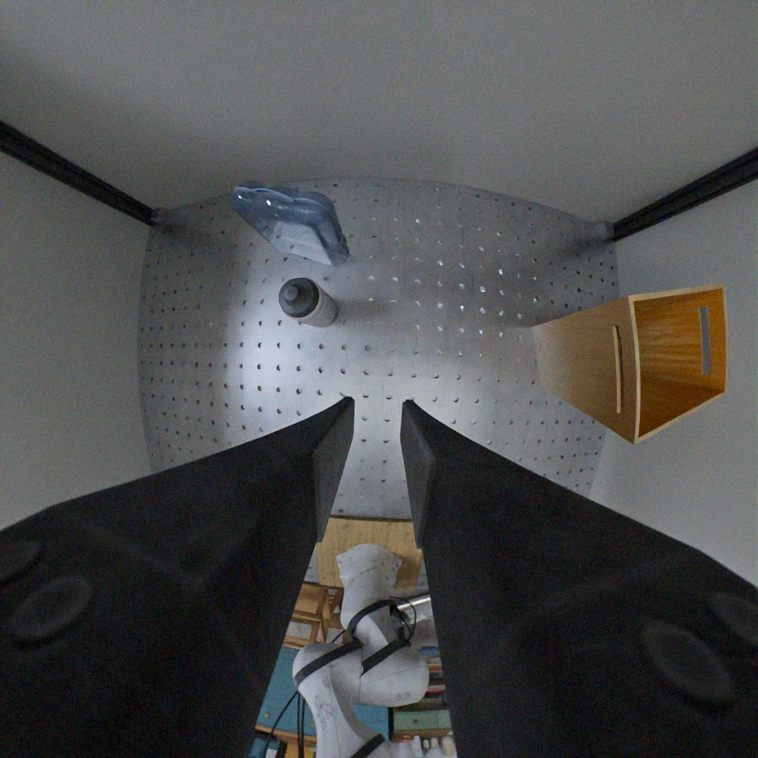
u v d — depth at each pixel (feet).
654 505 1.112
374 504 1.956
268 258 1.749
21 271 0.721
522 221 1.618
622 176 0.924
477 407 1.825
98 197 1.072
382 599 1.412
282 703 3.818
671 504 0.977
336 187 1.655
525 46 0.452
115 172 0.998
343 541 1.963
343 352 1.817
